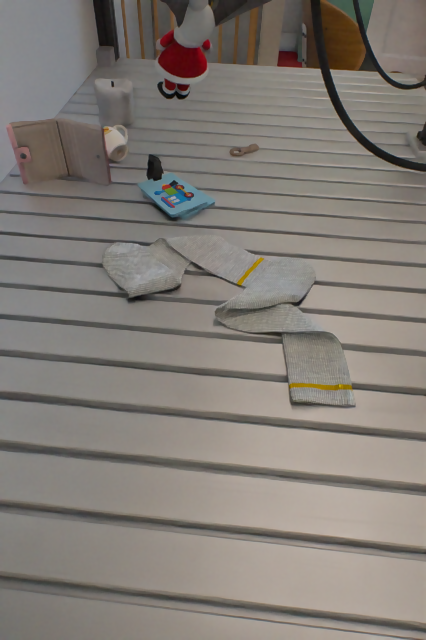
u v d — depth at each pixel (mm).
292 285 549
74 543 345
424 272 578
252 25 1907
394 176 751
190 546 345
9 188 701
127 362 471
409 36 2793
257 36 3663
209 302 539
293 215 664
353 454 401
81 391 442
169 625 309
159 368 473
